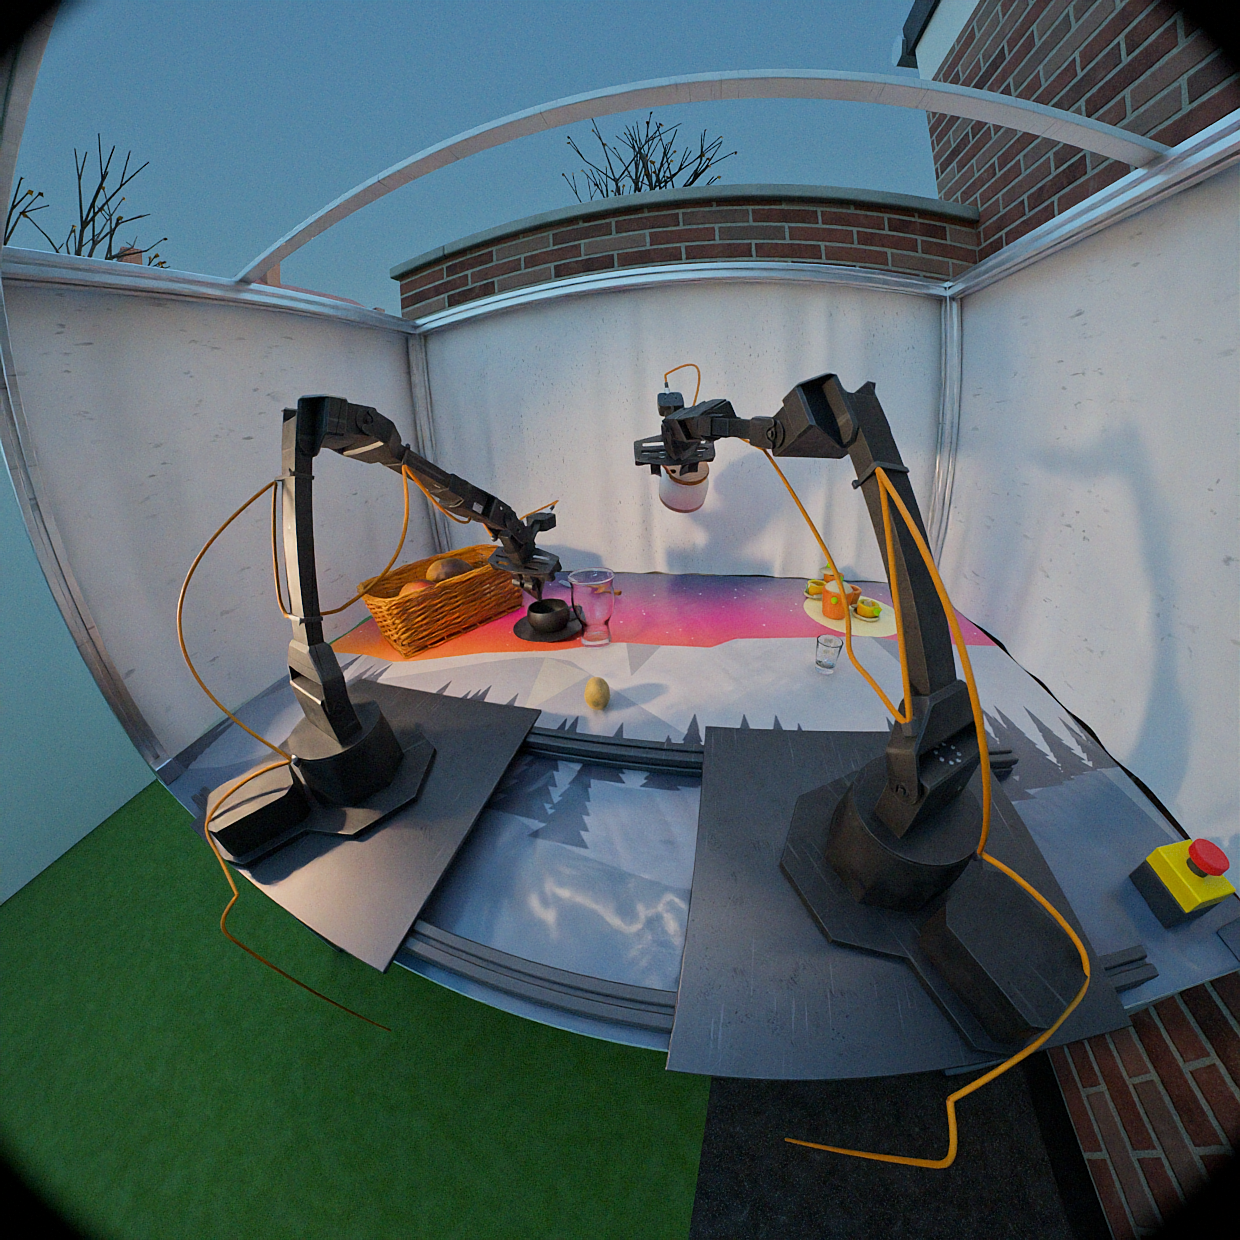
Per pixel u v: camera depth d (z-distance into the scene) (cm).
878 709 52.6
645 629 83.4
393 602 70.0
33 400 18.5
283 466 31.0
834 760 40.6
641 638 79.9
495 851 36.7
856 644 70.9
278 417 63.6
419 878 29.7
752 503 102.8
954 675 23.1
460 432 111.5
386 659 76.5
